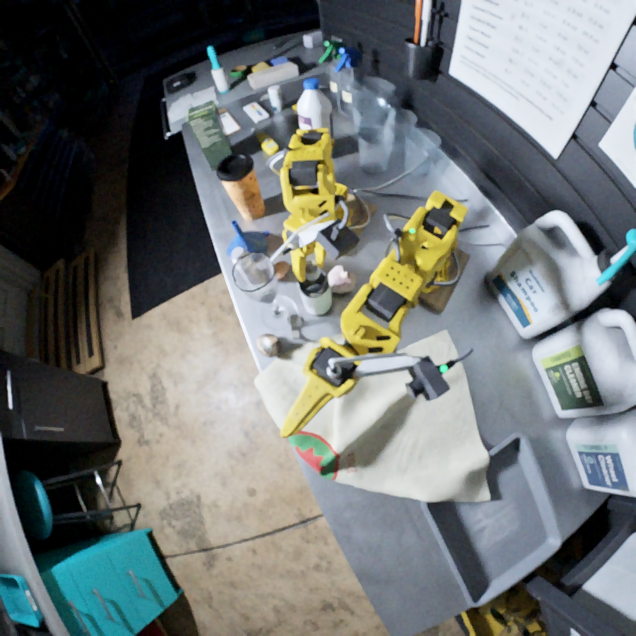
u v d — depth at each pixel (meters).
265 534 1.192
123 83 3.358
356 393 0.501
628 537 0.257
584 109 0.229
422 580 0.383
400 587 0.383
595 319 0.328
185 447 1.367
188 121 0.571
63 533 0.971
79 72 2.402
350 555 0.419
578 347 0.353
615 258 0.262
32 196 1.254
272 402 0.510
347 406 0.492
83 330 1.571
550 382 0.447
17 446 0.754
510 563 0.361
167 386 1.485
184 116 0.931
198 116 0.570
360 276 0.592
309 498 1.239
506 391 0.484
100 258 1.865
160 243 1.815
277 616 1.011
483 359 0.510
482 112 0.443
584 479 0.377
